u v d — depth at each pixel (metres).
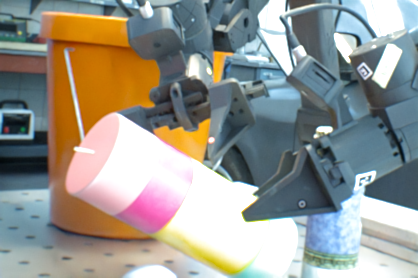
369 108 0.790
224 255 0.723
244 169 3.224
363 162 0.758
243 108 0.820
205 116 0.843
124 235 1.055
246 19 0.961
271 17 3.497
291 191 0.727
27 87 6.223
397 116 0.763
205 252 0.719
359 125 0.774
